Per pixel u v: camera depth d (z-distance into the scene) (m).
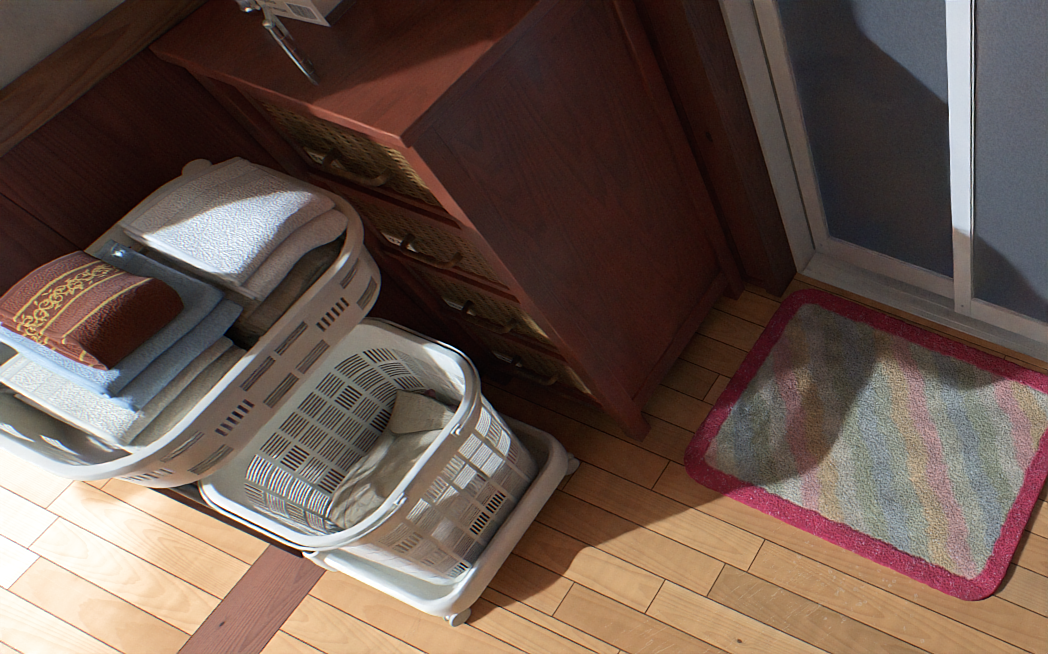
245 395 1.126
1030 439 1.905
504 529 1.693
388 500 1.375
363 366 1.619
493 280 1.490
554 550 1.786
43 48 1.091
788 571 1.766
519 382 1.984
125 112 1.187
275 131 1.312
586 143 1.441
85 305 1.033
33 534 1.799
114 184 1.203
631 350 1.769
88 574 1.758
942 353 2.014
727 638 1.699
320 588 1.745
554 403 1.958
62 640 1.692
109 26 1.131
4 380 1.066
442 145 1.165
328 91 1.129
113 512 1.824
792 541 1.798
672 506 1.835
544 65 1.299
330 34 1.184
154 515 1.821
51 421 1.161
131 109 1.192
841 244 2.086
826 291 2.115
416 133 1.108
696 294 1.934
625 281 1.671
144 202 1.169
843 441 1.900
